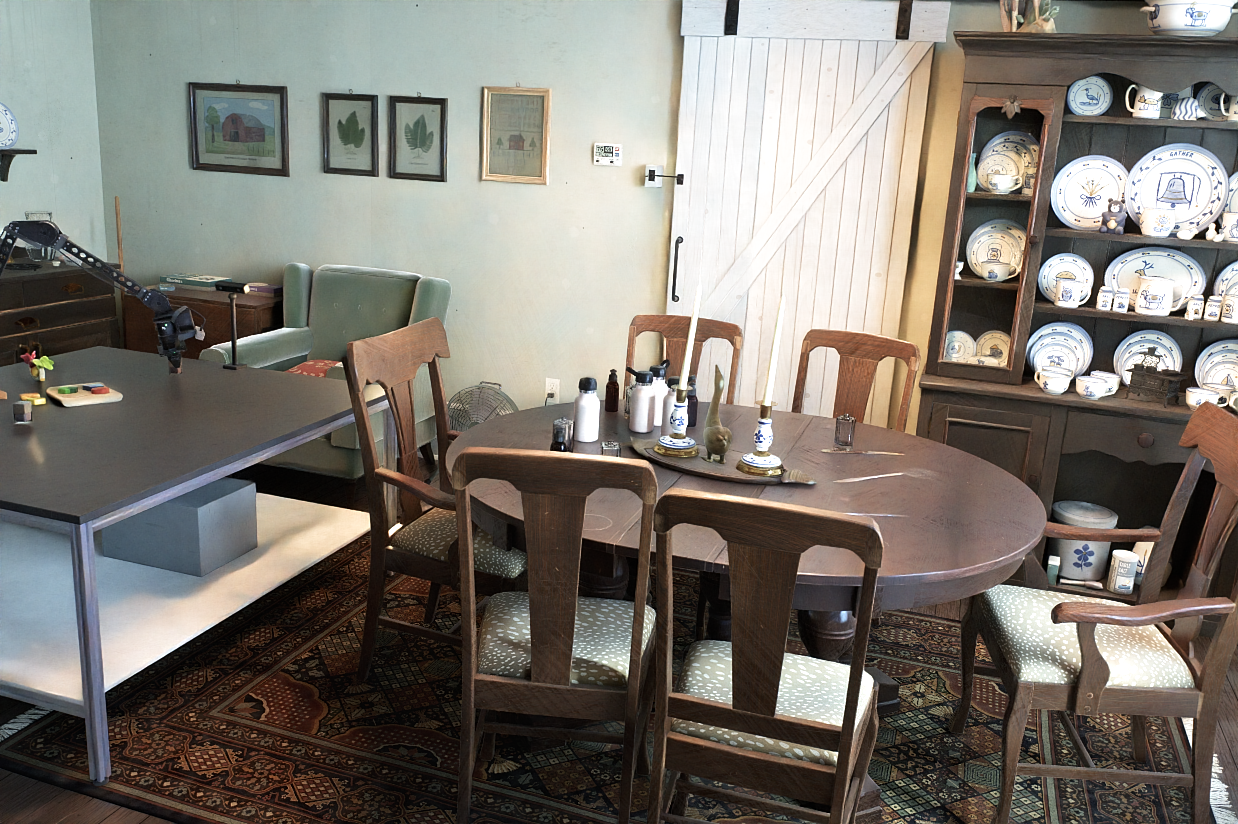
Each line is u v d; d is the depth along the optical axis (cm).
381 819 245.1
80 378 349.9
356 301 485.6
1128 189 370.4
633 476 198.7
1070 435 367.0
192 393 339.0
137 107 530.0
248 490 331.5
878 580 209.5
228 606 297.9
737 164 430.8
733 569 185.8
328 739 275.7
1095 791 271.5
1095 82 369.7
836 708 211.0
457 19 463.6
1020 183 369.1
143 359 381.5
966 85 363.5
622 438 294.6
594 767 269.8
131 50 523.6
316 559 333.1
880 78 403.7
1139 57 343.9
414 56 474.2
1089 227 377.2
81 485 251.2
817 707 210.3
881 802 262.1
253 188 517.9
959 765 279.8
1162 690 236.7
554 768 268.4
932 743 289.4
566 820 248.4
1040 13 357.1
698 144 434.3
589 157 457.6
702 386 457.0
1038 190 362.8
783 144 423.0
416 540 290.2
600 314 472.1
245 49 502.1
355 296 485.4
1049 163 360.3
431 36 469.4
